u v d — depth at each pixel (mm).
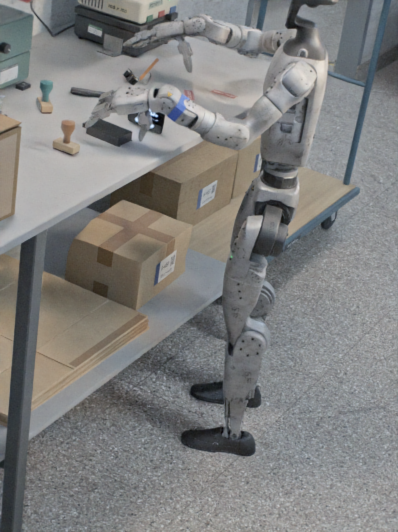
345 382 4070
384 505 3567
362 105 4774
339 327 4351
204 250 4319
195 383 3957
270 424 3826
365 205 5183
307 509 3510
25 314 2935
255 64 3775
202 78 3624
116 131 3177
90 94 3397
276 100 3128
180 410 3827
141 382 3923
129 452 3623
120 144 3166
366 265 4751
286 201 3391
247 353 3513
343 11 7314
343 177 5383
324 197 4789
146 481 3523
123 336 3592
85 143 3153
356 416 3918
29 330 2953
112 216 3919
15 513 3206
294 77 3127
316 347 4224
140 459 3602
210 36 3416
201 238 4389
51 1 3762
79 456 3577
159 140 3225
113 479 3512
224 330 4239
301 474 3640
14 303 3647
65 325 3585
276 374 4058
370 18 6232
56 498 3412
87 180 2982
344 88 6269
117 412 3777
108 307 3694
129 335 3634
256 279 3401
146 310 3795
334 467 3687
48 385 3331
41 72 3508
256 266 3395
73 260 3815
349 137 5756
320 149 5599
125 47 3685
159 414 3796
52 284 3763
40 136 3154
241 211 3583
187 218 4392
